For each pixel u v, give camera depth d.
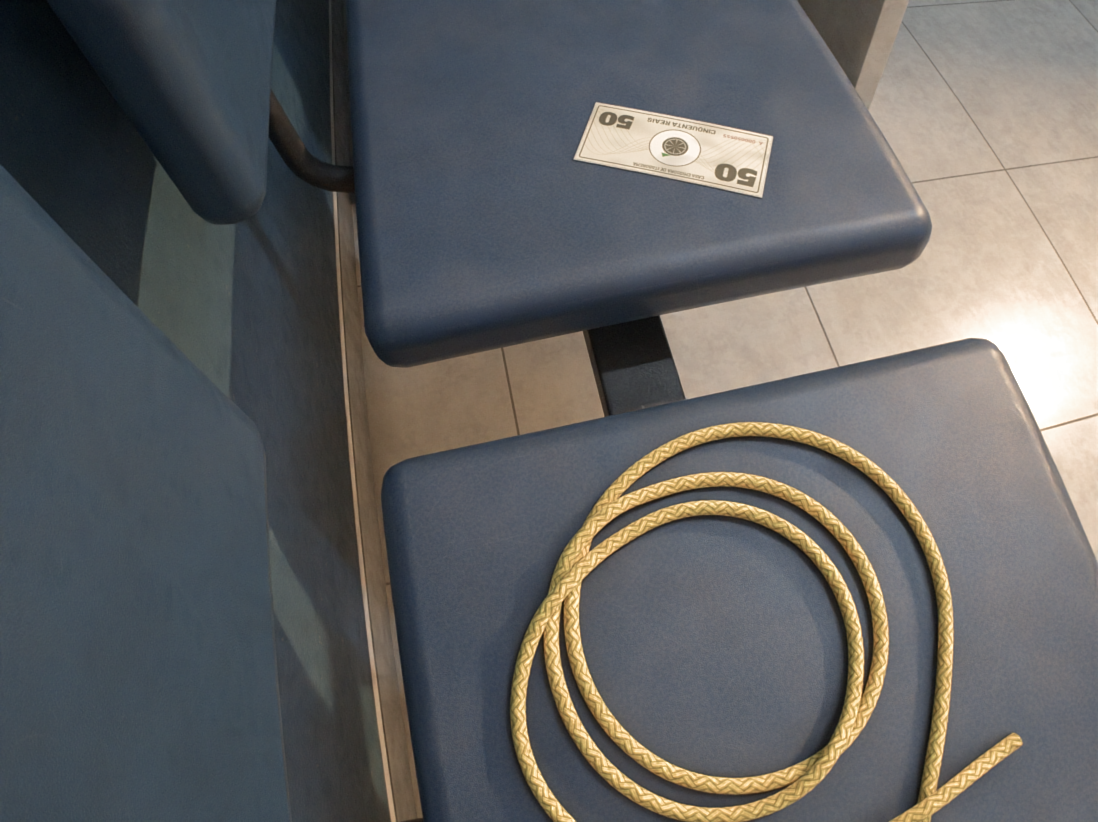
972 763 0.321
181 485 0.221
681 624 0.372
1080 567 0.366
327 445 0.741
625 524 0.398
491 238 0.489
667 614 0.375
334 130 1.082
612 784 0.334
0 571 0.131
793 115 0.525
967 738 0.334
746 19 0.579
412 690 0.370
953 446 0.404
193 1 0.295
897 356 0.438
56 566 0.150
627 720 0.353
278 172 0.740
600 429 0.426
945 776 0.327
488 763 0.348
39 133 0.317
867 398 0.421
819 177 0.497
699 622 0.372
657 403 0.527
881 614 0.358
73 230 0.339
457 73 0.567
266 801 0.223
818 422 0.416
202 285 0.498
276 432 0.597
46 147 0.322
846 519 0.390
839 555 0.382
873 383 0.425
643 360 0.543
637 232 0.483
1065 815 0.312
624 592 0.382
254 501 0.278
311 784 0.492
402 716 0.785
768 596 0.375
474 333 0.480
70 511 0.160
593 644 0.371
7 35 0.297
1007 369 0.426
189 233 0.488
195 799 0.182
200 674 0.204
